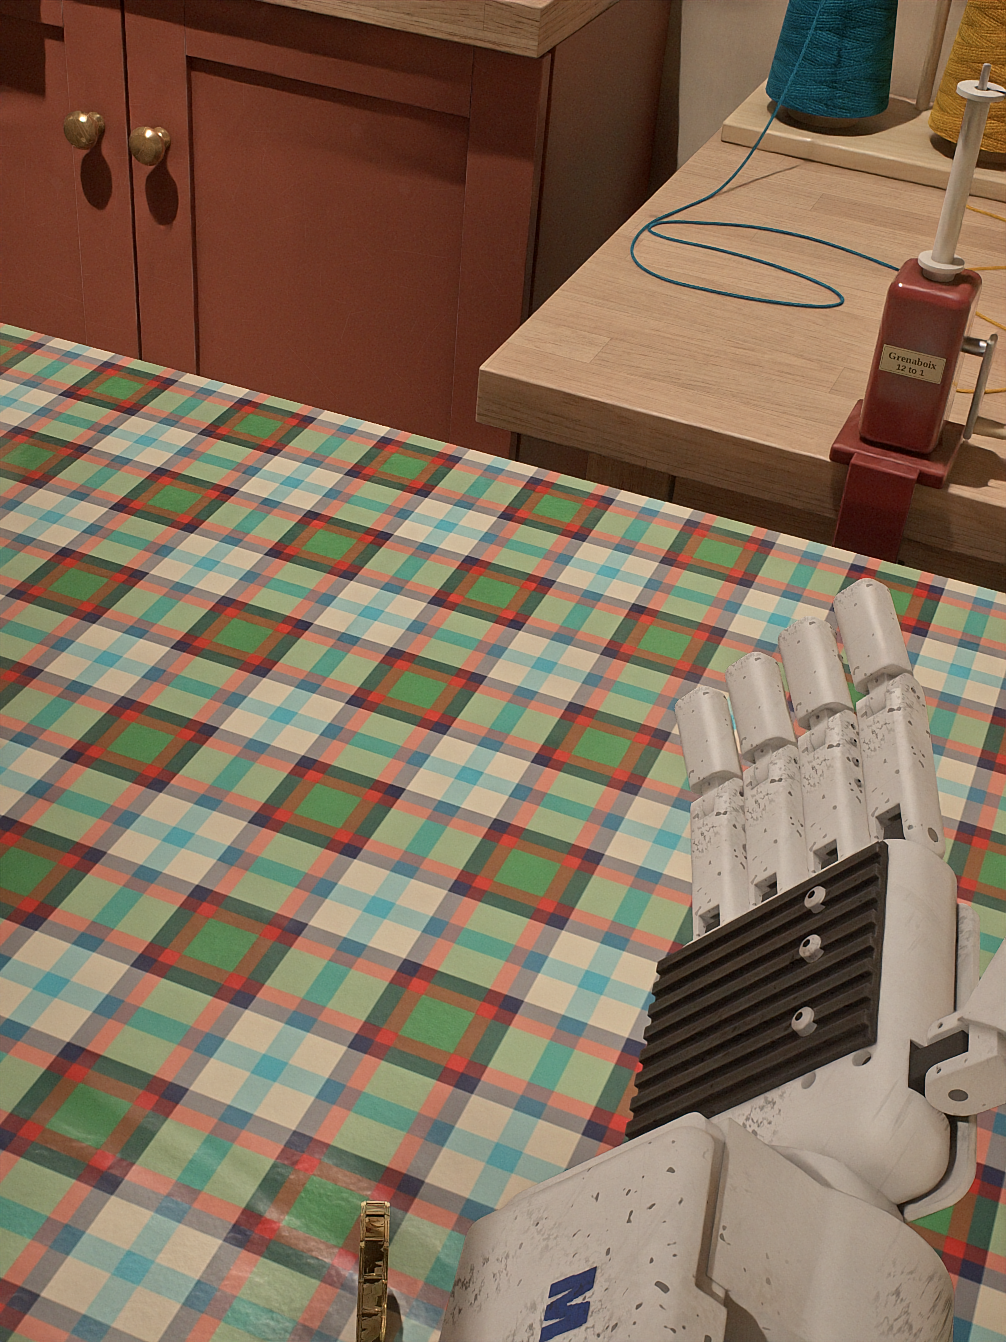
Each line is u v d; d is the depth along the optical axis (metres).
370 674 0.864
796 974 0.396
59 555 0.927
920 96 1.535
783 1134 0.369
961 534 1.058
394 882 0.749
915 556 1.147
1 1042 0.664
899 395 1.034
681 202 1.378
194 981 0.696
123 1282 0.587
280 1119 0.645
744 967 0.416
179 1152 0.630
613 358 1.153
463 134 1.468
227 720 0.827
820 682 0.467
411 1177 0.629
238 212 1.596
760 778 0.475
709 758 0.490
